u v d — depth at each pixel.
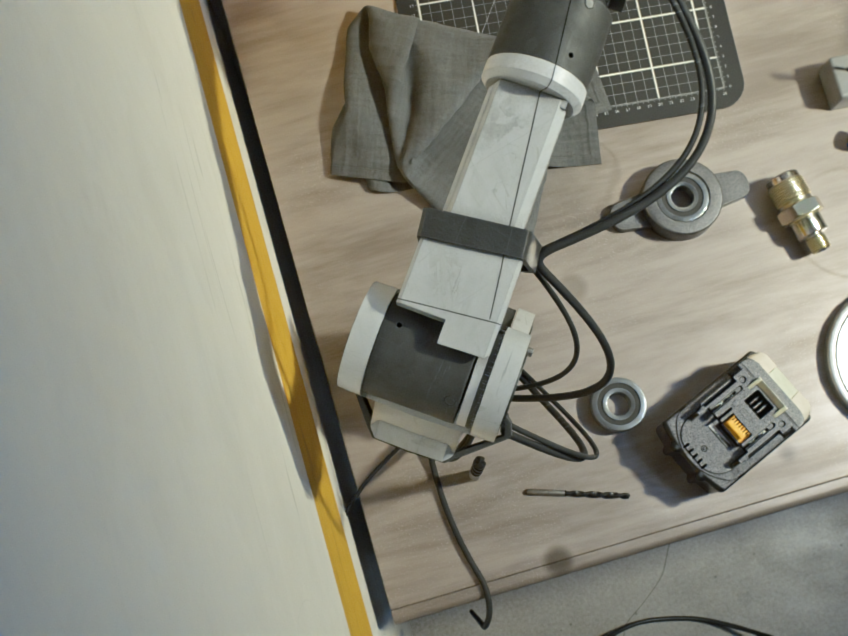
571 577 1.881
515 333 0.657
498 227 0.643
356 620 0.828
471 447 0.719
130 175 0.405
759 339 1.075
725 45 1.132
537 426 1.062
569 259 1.093
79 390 0.255
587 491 1.049
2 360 0.208
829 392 1.064
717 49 1.131
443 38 1.113
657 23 1.138
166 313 0.398
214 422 0.435
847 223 1.097
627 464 1.054
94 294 0.297
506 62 0.657
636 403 1.052
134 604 0.250
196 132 0.685
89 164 0.339
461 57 1.107
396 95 1.095
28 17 0.313
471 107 1.103
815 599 1.869
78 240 0.296
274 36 1.143
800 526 1.893
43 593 0.195
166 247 0.440
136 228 0.387
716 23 1.137
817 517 1.895
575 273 1.090
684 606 1.869
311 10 1.149
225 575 0.367
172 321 0.405
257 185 1.148
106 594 0.231
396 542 1.042
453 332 0.636
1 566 0.179
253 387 0.599
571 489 1.050
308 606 0.564
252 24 1.146
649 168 1.111
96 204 0.332
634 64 1.129
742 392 1.005
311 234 1.102
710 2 1.141
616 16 1.140
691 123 1.119
